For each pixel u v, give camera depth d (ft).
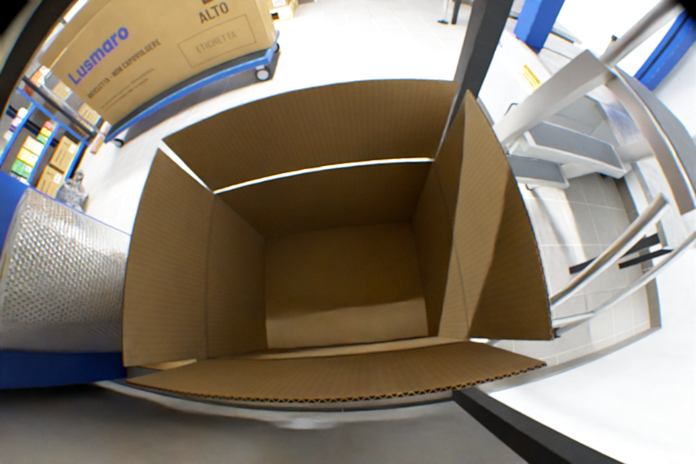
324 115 0.812
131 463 0.697
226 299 1.285
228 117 0.726
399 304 1.771
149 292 0.719
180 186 0.896
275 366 0.843
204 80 2.730
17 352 0.555
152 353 0.691
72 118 2.682
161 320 0.768
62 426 0.658
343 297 1.812
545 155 1.056
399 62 3.072
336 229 1.914
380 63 3.086
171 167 0.818
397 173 1.240
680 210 0.237
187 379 0.628
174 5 1.210
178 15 1.429
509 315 0.671
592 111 1.244
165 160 0.772
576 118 1.435
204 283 1.081
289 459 1.107
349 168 1.170
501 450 0.918
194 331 0.964
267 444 1.283
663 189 0.848
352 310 1.789
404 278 1.804
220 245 1.254
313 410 1.961
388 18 3.588
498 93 2.035
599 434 0.653
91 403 1.243
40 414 0.596
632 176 1.940
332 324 1.781
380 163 1.147
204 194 1.090
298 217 1.664
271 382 0.625
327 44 3.362
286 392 0.534
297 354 1.176
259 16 2.012
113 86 2.041
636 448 0.388
